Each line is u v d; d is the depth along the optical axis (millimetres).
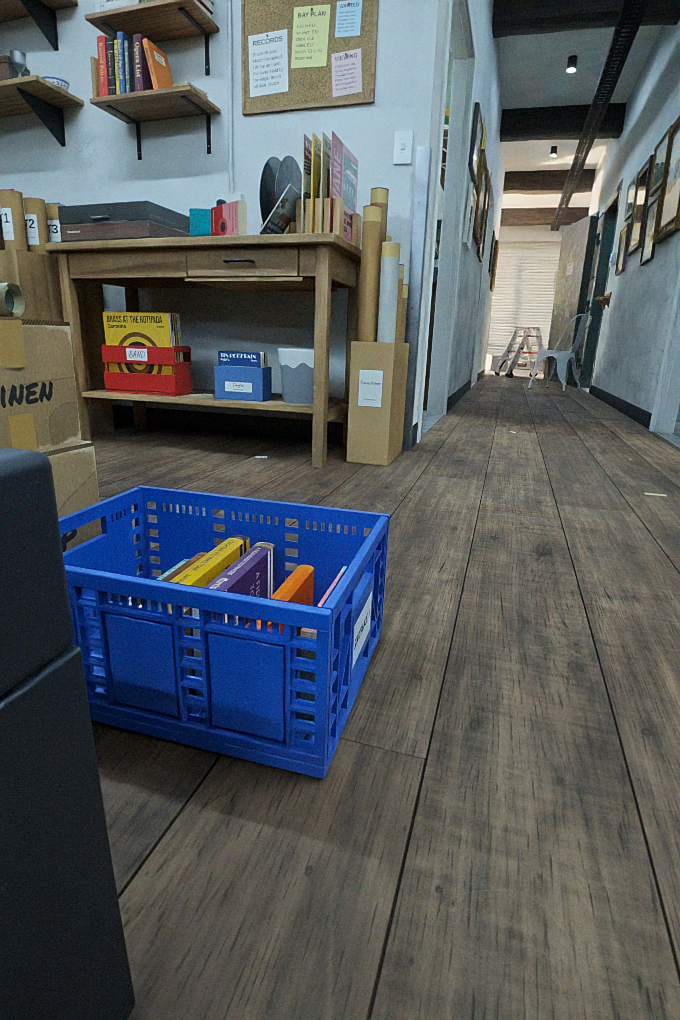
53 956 276
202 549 910
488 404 4365
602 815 544
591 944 420
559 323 7294
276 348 2432
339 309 2299
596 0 3559
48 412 857
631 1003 379
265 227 1782
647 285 3803
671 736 661
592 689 751
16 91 2233
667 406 3160
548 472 2062
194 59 2184
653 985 391
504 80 5174
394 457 2193
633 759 622
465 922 437
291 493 1658
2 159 2582
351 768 599
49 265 2105
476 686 751
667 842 513
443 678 770
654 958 410
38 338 820
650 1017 370
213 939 417
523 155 7248
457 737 651
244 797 554
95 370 2425
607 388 4907
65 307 2129
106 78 2121
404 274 2180
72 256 2066
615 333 4819
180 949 409
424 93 1976
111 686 624
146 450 2194
